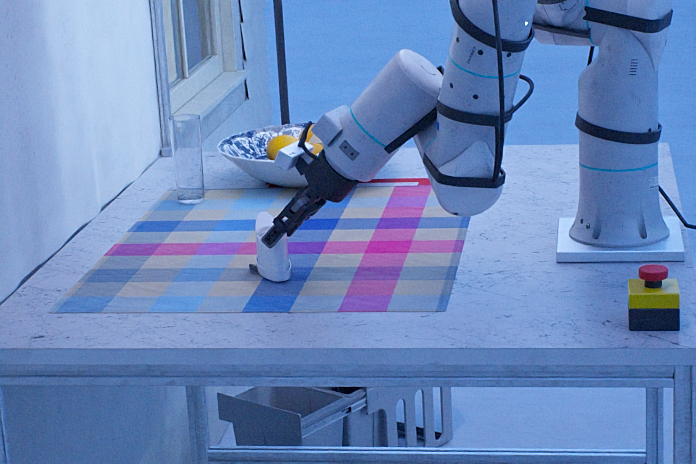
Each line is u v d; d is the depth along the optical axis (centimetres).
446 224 274.1
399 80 231.7
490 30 214.3
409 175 309.0
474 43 216.3
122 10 310.1
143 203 299.1
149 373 225.2
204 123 405.9
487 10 212.9
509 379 217.0
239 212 288.9
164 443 364.0
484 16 213.5
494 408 426.6
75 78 281.9
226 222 282.9
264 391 384.7
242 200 297.1
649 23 239.7
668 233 254.1
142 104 325.0
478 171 227.2
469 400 432.9
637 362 212.7
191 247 268.8
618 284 238.1
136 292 246.6
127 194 306.4
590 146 249.4
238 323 230.2
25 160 258.1
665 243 250.7
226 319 232.2
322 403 377.9
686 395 214.9
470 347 215.6
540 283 240.6
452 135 225.6
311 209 243.7
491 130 224.7
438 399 434.8
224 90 416.4
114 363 223.5
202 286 247.6
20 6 255.7
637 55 243.0
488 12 213.0
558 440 404.3
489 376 218.0
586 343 214.7
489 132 224.8
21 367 226.8
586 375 216.1
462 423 418.0
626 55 242.7
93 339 226.9
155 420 356.0
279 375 222.4
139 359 222.8
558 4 236.1
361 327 225.7
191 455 387.5
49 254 267.9
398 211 283.9
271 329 226.9
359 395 375.1
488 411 424.8
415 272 248.4
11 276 249.9
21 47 256.0
